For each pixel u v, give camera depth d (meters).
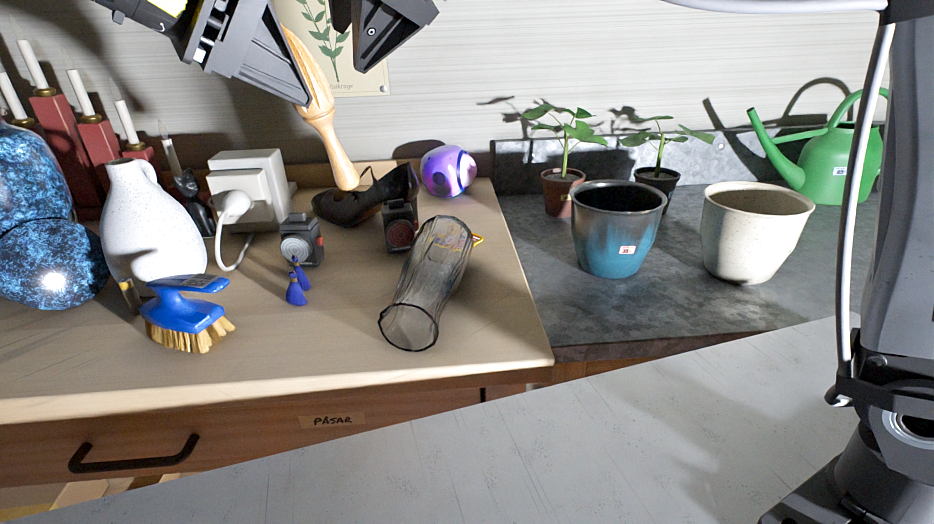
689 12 0.911
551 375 0.511
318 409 0.538
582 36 0.917
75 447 0.537
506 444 0.407
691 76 0.970
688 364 0.488
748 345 0.512
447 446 0.407
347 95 0.934
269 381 0.486
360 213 0.791
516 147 0.991
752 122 0.891
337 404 0.536
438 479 0.379
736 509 0.349
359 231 0.802
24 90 0.887
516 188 1.036
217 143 0.962
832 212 0.911
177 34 0.363
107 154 0.838
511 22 0.895
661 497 0.359
